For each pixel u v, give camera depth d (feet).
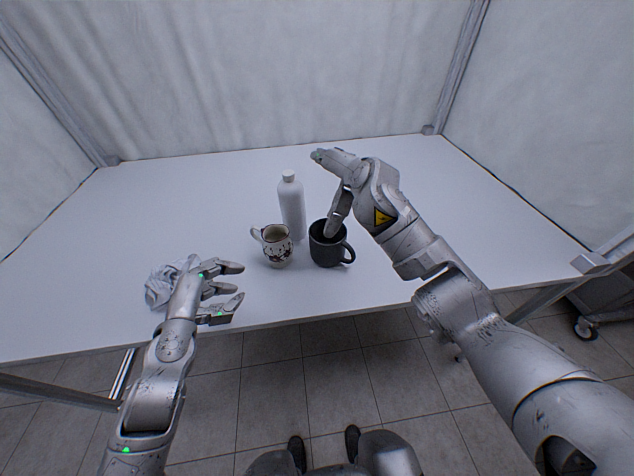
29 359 1.469
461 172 2.765
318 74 2.854
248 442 3.046
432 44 2.808
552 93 2.015
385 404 3.274
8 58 2.297
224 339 3.990
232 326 1.555
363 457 1.422
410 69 2.963
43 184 2.476
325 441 3.025
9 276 1.922
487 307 0.707
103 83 2.642
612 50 1.637
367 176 0.937
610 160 1.706
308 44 2.648
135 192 2.726
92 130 2.971
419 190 2.545
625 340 3.741
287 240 1.751
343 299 1.663
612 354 3.607
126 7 2.252
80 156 2.962
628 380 3.365
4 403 3.454
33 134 2.445
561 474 0.416
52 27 2.278
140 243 2.134
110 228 2.296
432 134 3.506
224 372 3.634
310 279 1.792
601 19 1.658
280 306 1.644
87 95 2.692
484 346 0.618
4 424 3.277
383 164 0.939
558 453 0.418
